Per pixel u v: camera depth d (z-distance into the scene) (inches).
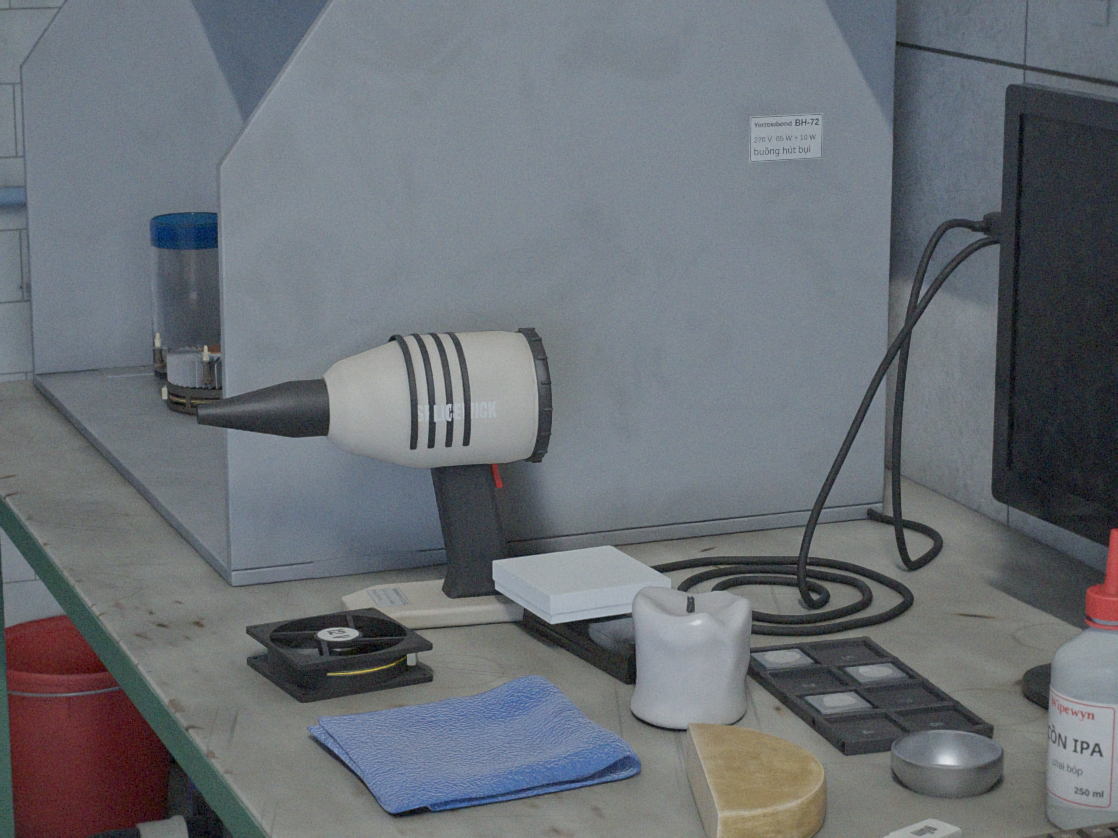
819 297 83.08
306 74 75.88
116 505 86.98
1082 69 78.77
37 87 101.18
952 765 64.01
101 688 144.40
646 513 82.50
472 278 78.91
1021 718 67.47
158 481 88.00
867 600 76.33
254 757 64.84
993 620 75.22
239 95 103.98
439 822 60.84
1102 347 69.25
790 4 80.71
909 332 75.47
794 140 81.66
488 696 67.17
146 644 73.20
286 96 75.81
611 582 72.58
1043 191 70.95
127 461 90.54
